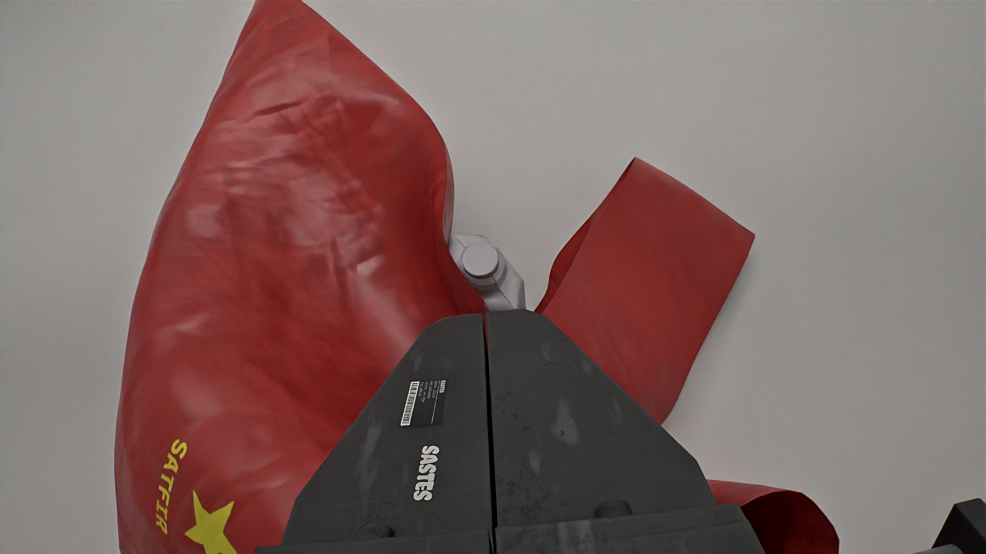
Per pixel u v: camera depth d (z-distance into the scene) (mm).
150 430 158
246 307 190
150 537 160
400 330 216
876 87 238
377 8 293
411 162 218
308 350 192
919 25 250
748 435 190
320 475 93
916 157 223
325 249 223
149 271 190
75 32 326
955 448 178
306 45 239
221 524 138
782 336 202
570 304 158
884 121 231
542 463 90
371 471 93
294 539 81
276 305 199
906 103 233
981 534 63
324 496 89
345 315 213
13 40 336
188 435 152
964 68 237
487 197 240
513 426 99
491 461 99
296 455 147
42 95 307
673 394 181
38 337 241
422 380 115
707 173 232
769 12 262
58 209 269
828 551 128
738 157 233
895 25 251
